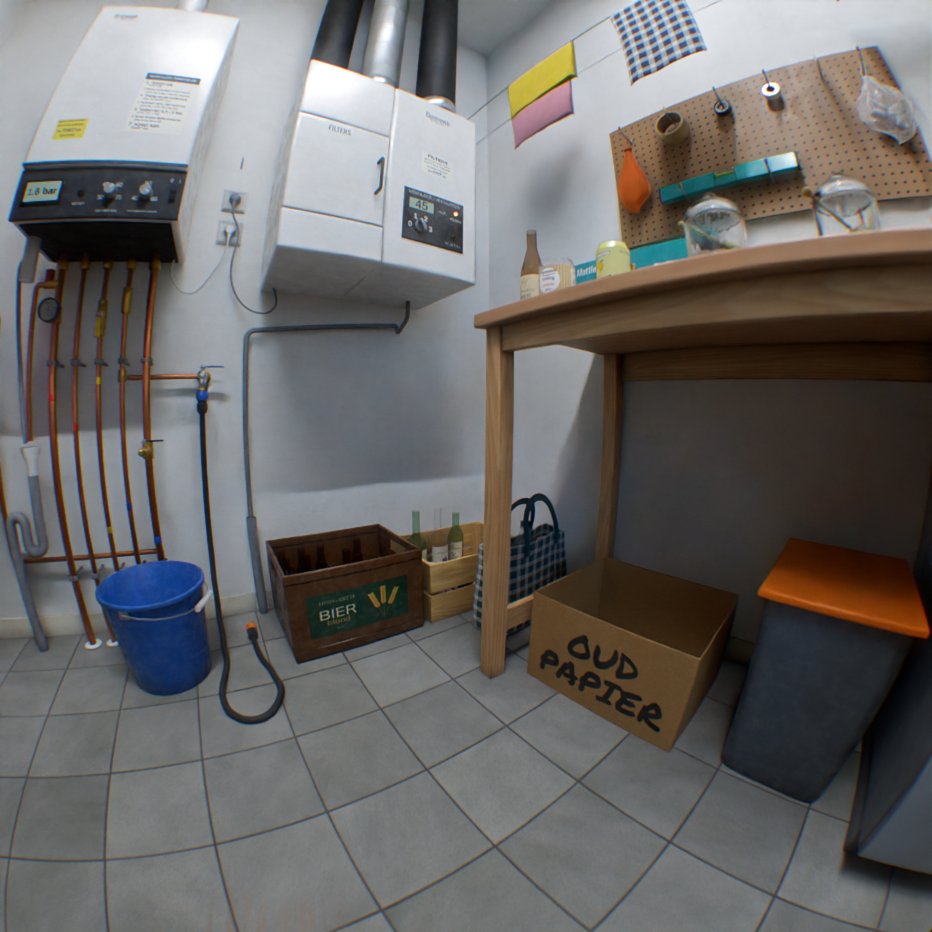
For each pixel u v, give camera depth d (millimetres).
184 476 930
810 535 646
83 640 690
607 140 987
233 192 900
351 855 356
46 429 662
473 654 932
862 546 540
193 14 457
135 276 778
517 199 1363
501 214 1448
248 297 996
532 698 749
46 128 344
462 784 515
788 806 325
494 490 785
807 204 553
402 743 611
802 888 172
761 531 749
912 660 300
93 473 760
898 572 376
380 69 827
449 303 1437
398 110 835
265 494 1085
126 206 534
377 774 527
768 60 499
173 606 630
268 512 1094
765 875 224
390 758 569
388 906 279
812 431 644
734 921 175
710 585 857
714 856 293
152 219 583
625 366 1025
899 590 327
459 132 965
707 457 870
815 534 636
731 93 609
